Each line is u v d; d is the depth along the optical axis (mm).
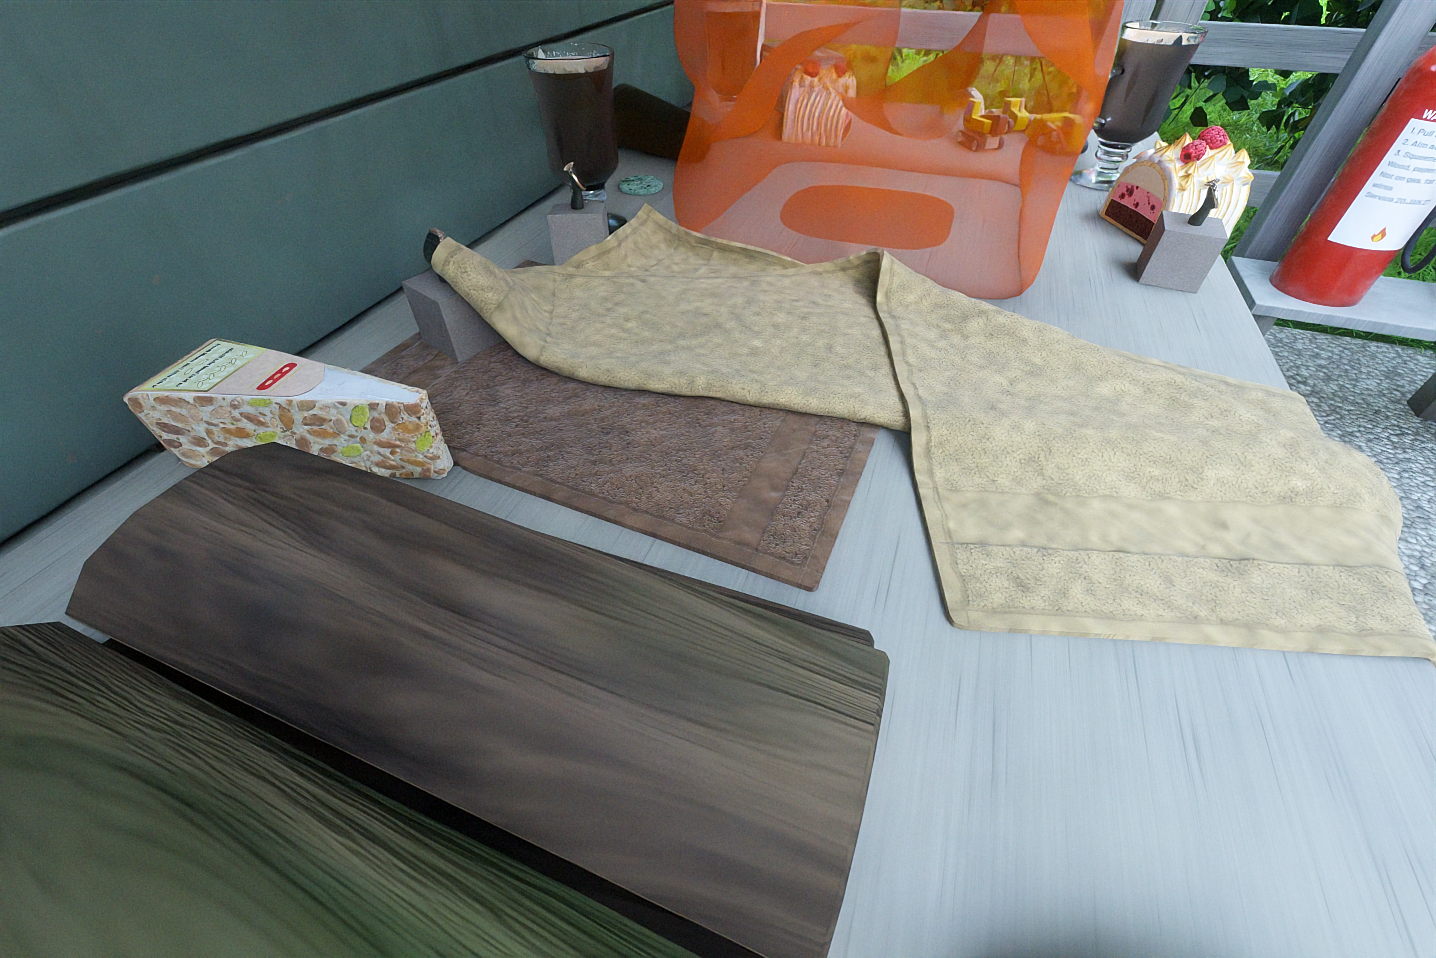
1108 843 218
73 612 195
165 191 355
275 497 213
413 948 123
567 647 176
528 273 492
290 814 144
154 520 204
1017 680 263
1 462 317
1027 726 249
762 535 316
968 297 463
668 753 157
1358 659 271
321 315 466
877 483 350
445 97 526
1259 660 270
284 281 433
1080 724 249
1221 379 417
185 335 382
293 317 446
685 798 151
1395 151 1090
